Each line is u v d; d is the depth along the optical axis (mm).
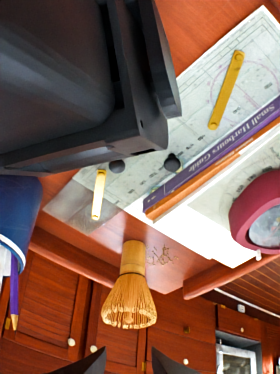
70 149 104
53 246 386
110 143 102
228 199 288
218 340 1828
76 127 96
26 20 50
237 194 283
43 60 57
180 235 327
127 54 102
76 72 71
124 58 98
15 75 53
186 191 291
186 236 328
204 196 286
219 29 213
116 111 98
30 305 1119
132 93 98
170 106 126
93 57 84
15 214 275
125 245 392
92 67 82
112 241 398
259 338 2028
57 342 1098
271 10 196
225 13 203
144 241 394
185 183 294
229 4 198
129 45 108
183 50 228
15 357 948
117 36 99
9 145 99
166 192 309
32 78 57
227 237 327
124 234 386
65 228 385
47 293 1203
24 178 305
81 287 1329
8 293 1069
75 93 74
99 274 412
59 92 68
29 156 106
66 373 171
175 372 178
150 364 1317
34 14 53
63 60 65
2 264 240
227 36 215
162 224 316
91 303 1316
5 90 56
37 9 55
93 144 103
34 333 1055
